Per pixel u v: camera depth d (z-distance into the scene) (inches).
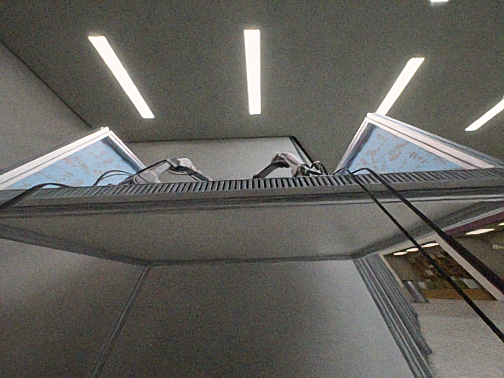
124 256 32.80
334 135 128.79
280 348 33.42
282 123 118.35
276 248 30.95
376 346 33.20
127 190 12.72
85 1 67.04
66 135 101.35
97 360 26.95
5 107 76.88
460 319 104.22
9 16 70.07
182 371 31.34
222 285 43.31
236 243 26.99
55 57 82.45
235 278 44.62
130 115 110.11
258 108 107.78
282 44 80.34
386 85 97.88
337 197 13.21
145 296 41.82
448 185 12.20
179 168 29.29
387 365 31.10
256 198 13.26
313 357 32.25
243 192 12.31
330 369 30.93
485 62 89.04
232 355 32.84
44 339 35.74
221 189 12.26
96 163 30.16
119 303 40.76
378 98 104.49
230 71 89.62
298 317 37.37
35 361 33.07
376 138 30.64
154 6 68.68
